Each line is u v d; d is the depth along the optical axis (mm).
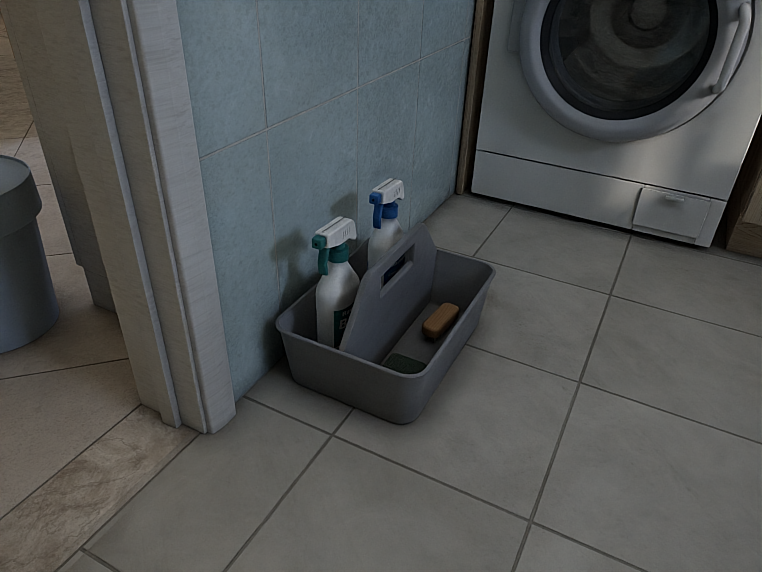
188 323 764
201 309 764
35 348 1023
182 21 623
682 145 1297
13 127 1941
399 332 1058
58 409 906
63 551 713
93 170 693
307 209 957
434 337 1050
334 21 875
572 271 1298
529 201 1529
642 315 1167
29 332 1026
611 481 828
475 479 823
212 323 791
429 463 843
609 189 1419
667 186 1353
